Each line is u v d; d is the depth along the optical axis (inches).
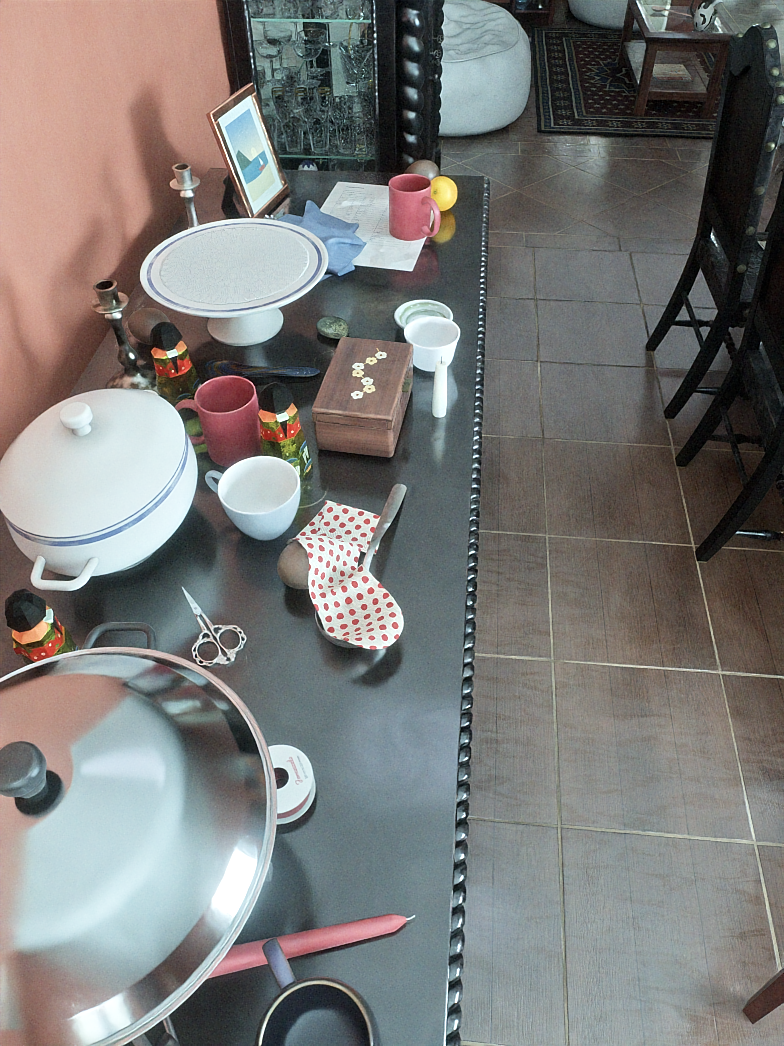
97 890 18.15
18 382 45.37
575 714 72.23
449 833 27.97
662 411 102.00
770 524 88.14
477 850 63.86
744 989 56.55
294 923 25.95
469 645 33.73
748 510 77.67
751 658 76.08
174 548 37.41
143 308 47.92
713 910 60.36
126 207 58.00
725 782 67.50
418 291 52.94
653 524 88.36
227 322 48.96
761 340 75.78
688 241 133.09
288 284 45.36
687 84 170.59
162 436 34.15
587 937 59.22
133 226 59.47
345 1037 22.73
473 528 38.32
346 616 33.69
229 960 24.51
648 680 74.58
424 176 56.64
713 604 80.60
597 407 102.68
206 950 19.12
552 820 65.48
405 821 28.29
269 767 22.73
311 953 25.32
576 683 74.47
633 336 113.75
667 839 64.22
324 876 26.99
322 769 29.70
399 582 35.84
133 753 20.31
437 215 55.38
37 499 31.46
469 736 30.91
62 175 48.52
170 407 36.39
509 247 132.07
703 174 151.48
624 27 189.35
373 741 30.47
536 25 220.87
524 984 57.08
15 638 28.96
